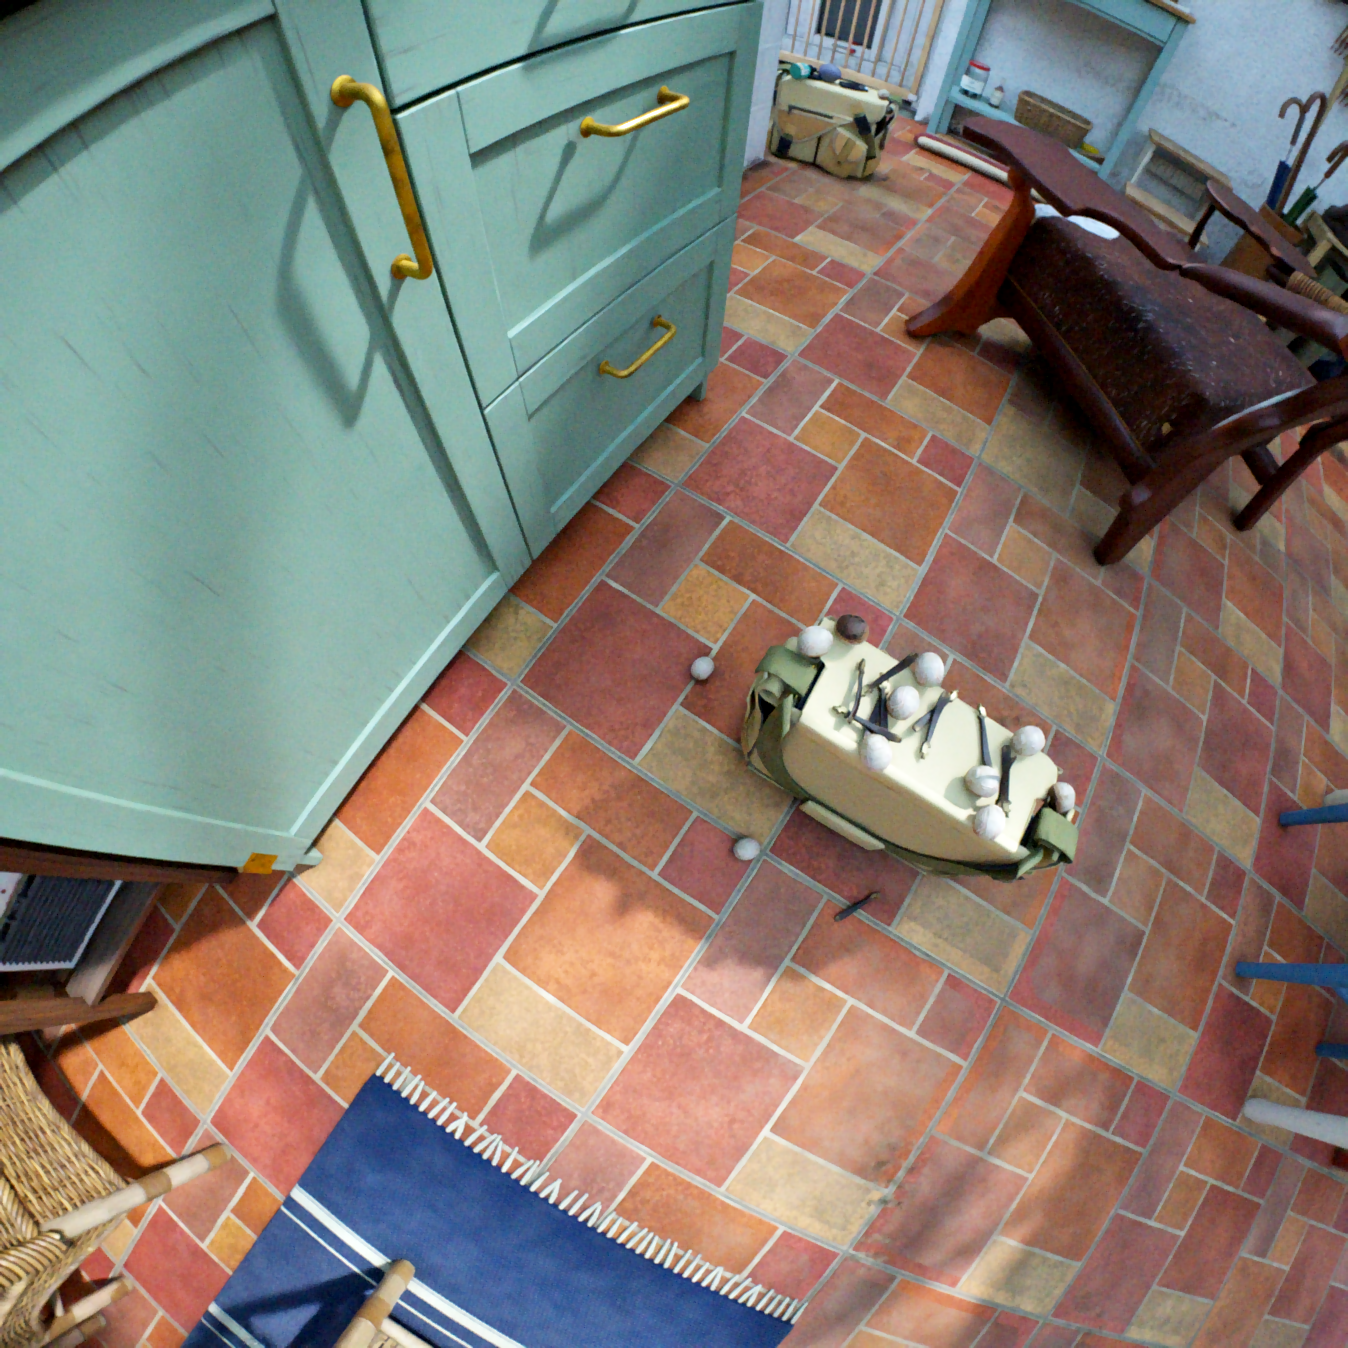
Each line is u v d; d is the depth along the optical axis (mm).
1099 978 747
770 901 785
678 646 910
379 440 462
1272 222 1077
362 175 282
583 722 863
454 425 527
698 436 1056
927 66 1622
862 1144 665
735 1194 637
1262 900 785
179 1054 640
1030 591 978
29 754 277
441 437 521
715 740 862
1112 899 791
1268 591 1030
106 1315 421
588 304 584
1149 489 813
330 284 326
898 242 1362
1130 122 1180
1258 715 918
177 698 397
